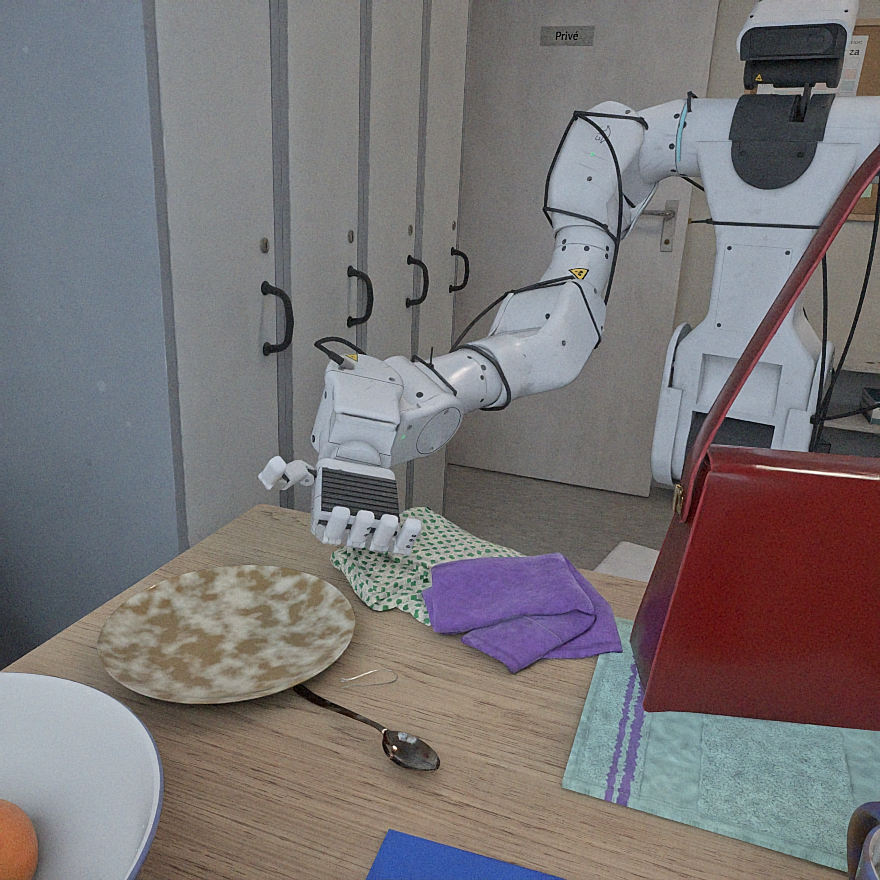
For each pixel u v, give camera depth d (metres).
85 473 1.030
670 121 1.032
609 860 0.442
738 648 0.544
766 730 0.549
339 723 0.542
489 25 2.635
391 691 0.579
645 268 2.680
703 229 2.725
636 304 2.725
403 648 0.633
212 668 0.586
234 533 0.820
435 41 1.561
